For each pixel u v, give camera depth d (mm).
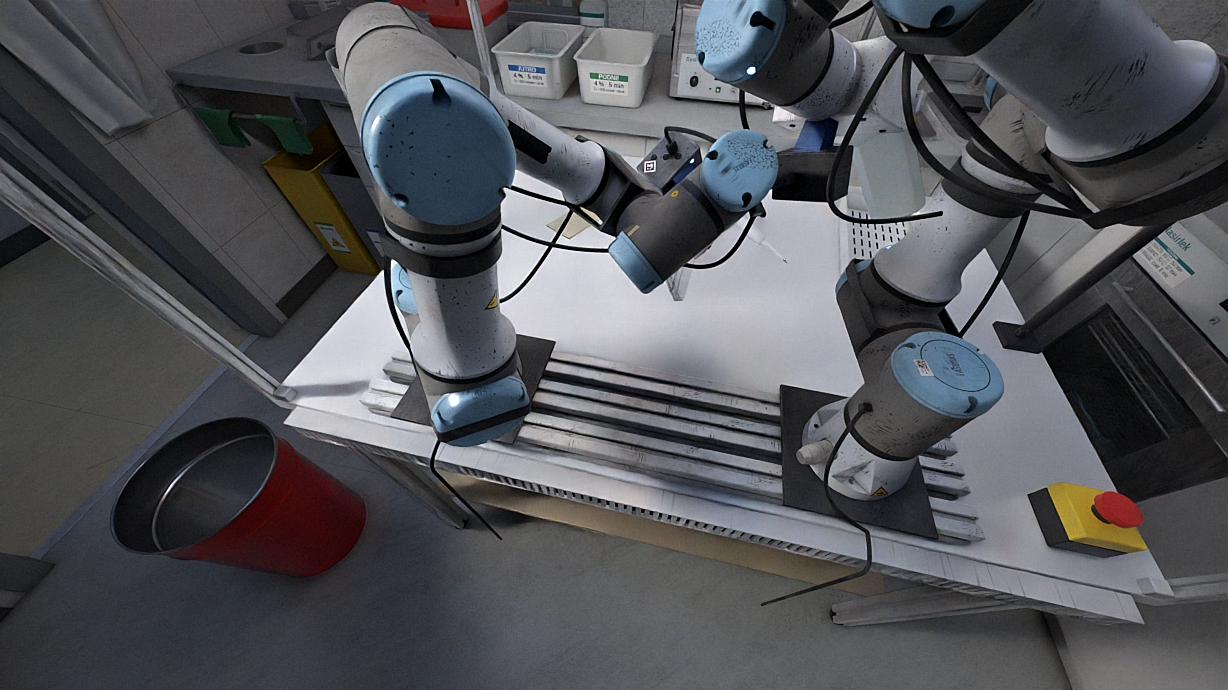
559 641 1103
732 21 264
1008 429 610
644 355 680
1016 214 339
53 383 1561
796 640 1118
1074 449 592
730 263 835
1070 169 261
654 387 593
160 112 1259
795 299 774
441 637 1101
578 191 391
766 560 1032
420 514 1299
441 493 1083
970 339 722
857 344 457
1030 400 644
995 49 193
